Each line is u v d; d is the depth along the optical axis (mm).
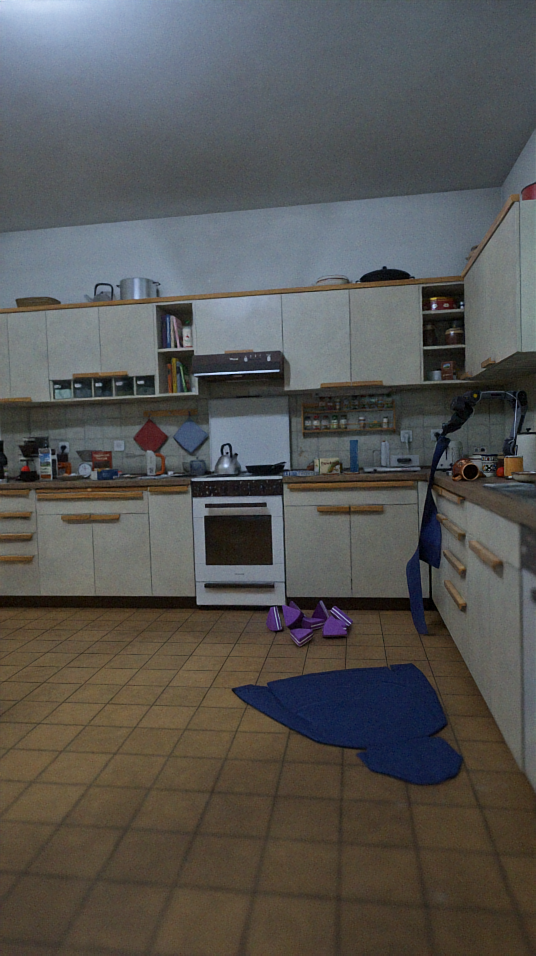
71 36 2484
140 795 1856
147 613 3942
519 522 1626
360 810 1744
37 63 2648
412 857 1539
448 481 2826
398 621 3587
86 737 2246
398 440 4274
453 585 2858
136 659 3074
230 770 1984
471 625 2444
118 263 4518
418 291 3887
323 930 1316
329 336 3986
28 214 4304
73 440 4639
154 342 4167
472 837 1609
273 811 1753
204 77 2786
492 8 2400
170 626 3633
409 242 4198
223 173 3762
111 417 4584
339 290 3962
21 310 4286
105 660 3074
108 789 1895
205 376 4046
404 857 1540
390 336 3927
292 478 3789
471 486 2464
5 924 1362
